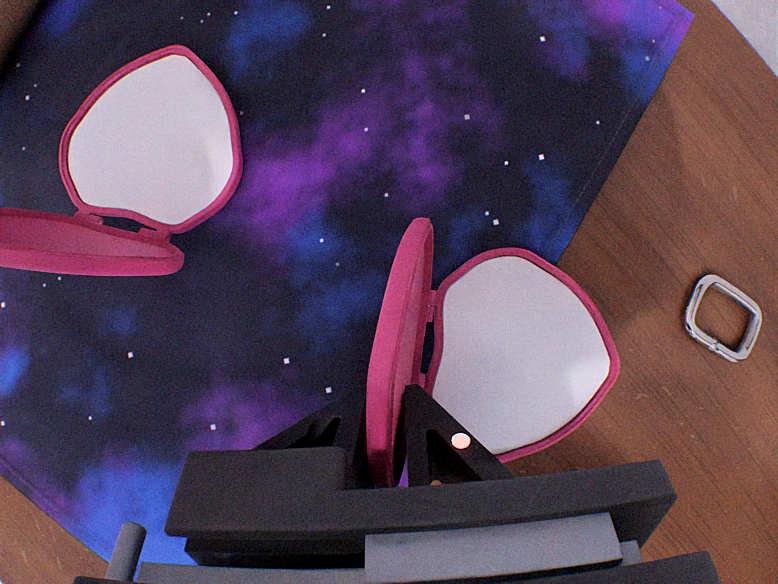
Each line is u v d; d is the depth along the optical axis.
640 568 0.058
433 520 0.069
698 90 0.159
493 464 0.103
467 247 0.154
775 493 0.159
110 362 0.152
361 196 0.154
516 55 0.155
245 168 0.153
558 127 0.155
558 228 0.155
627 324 0.158
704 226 0.158
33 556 0.152
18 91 0.151
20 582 0.152
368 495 0.074
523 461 0.156
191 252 0.152
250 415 0.153
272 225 0.153
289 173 0.153
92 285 0.151
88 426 0.151
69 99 0.151
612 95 0.156
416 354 0.141
